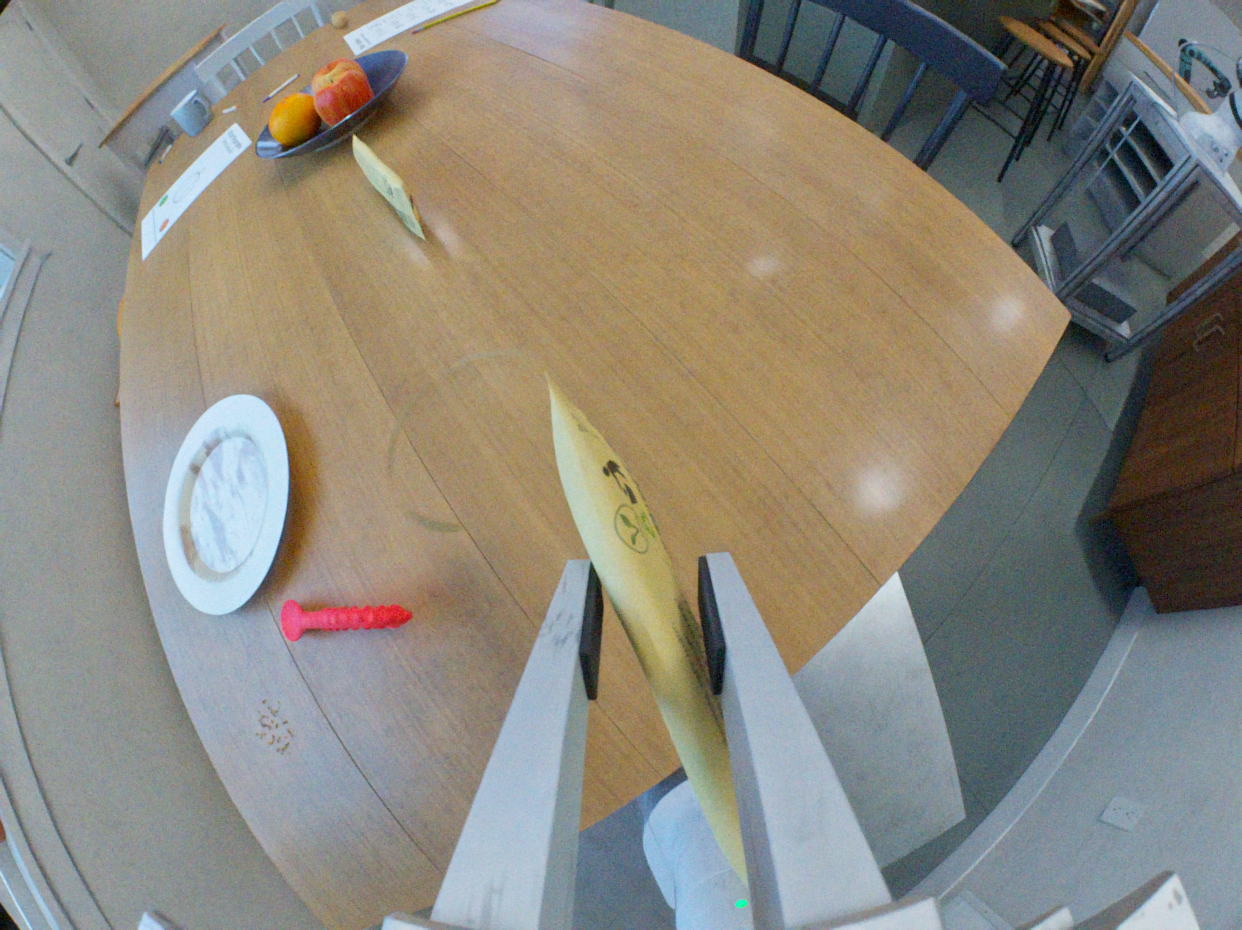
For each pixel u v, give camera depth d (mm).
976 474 1007
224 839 393
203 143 533
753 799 57
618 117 390
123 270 891
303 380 328
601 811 233
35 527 342
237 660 265
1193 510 511
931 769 322
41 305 454
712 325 315
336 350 332
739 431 293
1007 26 759
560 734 66
